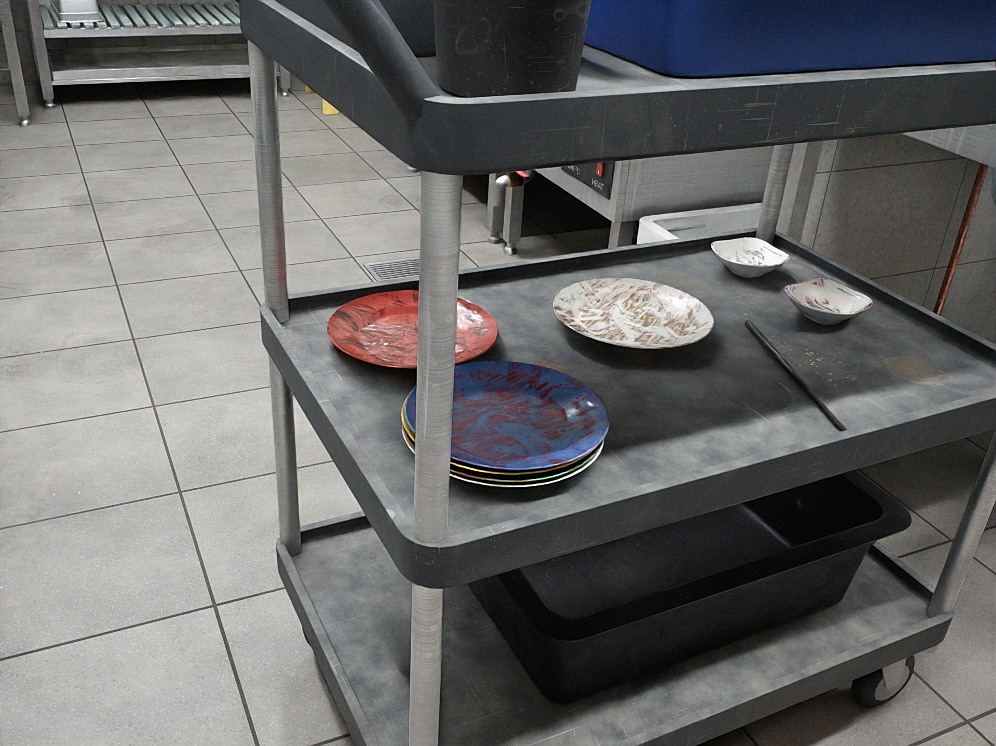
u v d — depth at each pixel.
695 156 2.094
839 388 1.053
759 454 0.897
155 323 2.201
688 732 1.061
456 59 0.653
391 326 1.104
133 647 1.355
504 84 0.648
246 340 2.157
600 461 0.903
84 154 3.213
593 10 0.829
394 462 0.882
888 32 0.825
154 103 3.809
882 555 1.333
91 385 1.952
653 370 1.063
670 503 0.856
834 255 1.574
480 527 0.807
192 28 3.743
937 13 0.838
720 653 1.172
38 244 2.548
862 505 1.234
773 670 1.153
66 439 1.783
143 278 2.405
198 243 2.618
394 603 1.213
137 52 4.068
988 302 1.816
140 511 1.615
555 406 0.935
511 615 1.118
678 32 0.742
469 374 0.959
